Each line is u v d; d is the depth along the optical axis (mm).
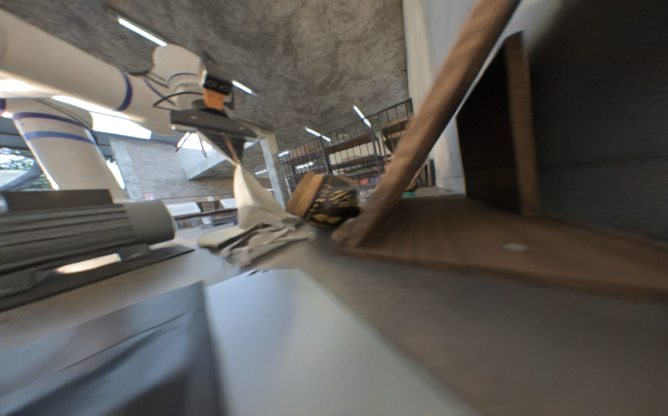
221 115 288
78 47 1297
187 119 237
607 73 112
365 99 2619
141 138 5305
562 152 155
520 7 175
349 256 129
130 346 61
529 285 74
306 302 76
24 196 165
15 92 261
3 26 170
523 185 145
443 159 733
